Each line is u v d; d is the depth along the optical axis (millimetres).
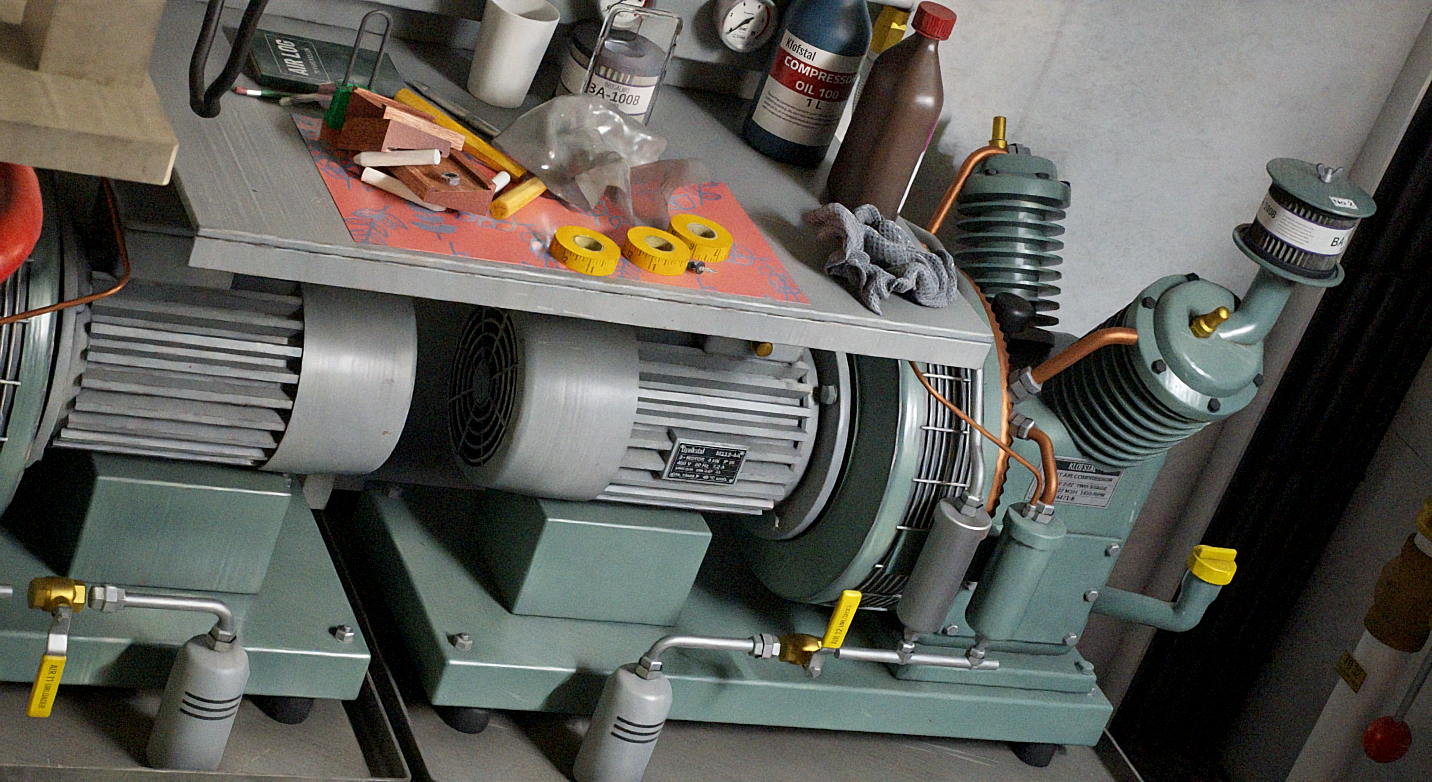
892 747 3388
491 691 3097
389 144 2650
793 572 3247
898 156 2940
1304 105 3664
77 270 2770
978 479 3080
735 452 3109
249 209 2556
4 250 1019
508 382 3030
